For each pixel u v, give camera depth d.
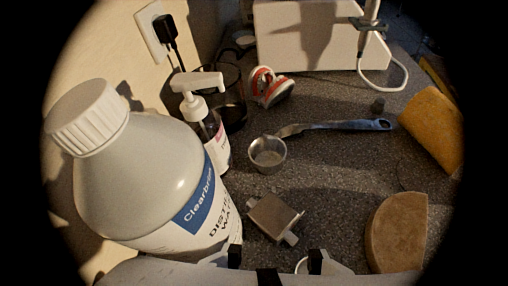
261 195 0.278
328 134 0.333
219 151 0.258
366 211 0.244
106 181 0.082
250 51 0.561
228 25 0.733
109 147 0.082
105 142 0.077
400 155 0.289
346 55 0.395
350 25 0.345
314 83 0.428
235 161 0.321
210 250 0.158
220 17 0.681
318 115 0.364
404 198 0.221
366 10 0.288
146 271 0.101
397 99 0.368
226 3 0.769
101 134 0.074
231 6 0.865
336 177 0.281
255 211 0.234
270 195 0.245
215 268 0.110
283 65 0.428
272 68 0.436
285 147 0.281
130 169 0.084
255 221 0.227
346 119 0.350
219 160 0.267
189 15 0.422
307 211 0.256
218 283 0.097
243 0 0.618
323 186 0.275
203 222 0.124
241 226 0.229
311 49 0.393
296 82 0.438
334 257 0.217
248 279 0.101
